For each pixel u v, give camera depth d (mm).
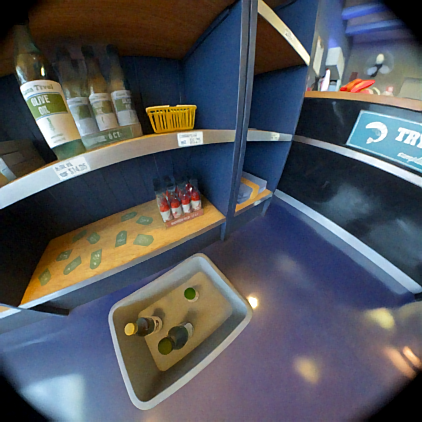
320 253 546
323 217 702
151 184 578
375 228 379
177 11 106
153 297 377
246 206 564
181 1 85
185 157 599
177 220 463
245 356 251
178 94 392
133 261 341
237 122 262
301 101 337
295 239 649
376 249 380
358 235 472
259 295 425
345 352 176
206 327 336
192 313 377
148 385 144
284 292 419
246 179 641
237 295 328
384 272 346
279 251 595
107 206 493
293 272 487
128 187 513
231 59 176
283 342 268
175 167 601
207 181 544
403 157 208
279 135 388
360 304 284
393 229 296
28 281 192
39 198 272
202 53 224
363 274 384
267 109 480
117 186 476
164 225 475
